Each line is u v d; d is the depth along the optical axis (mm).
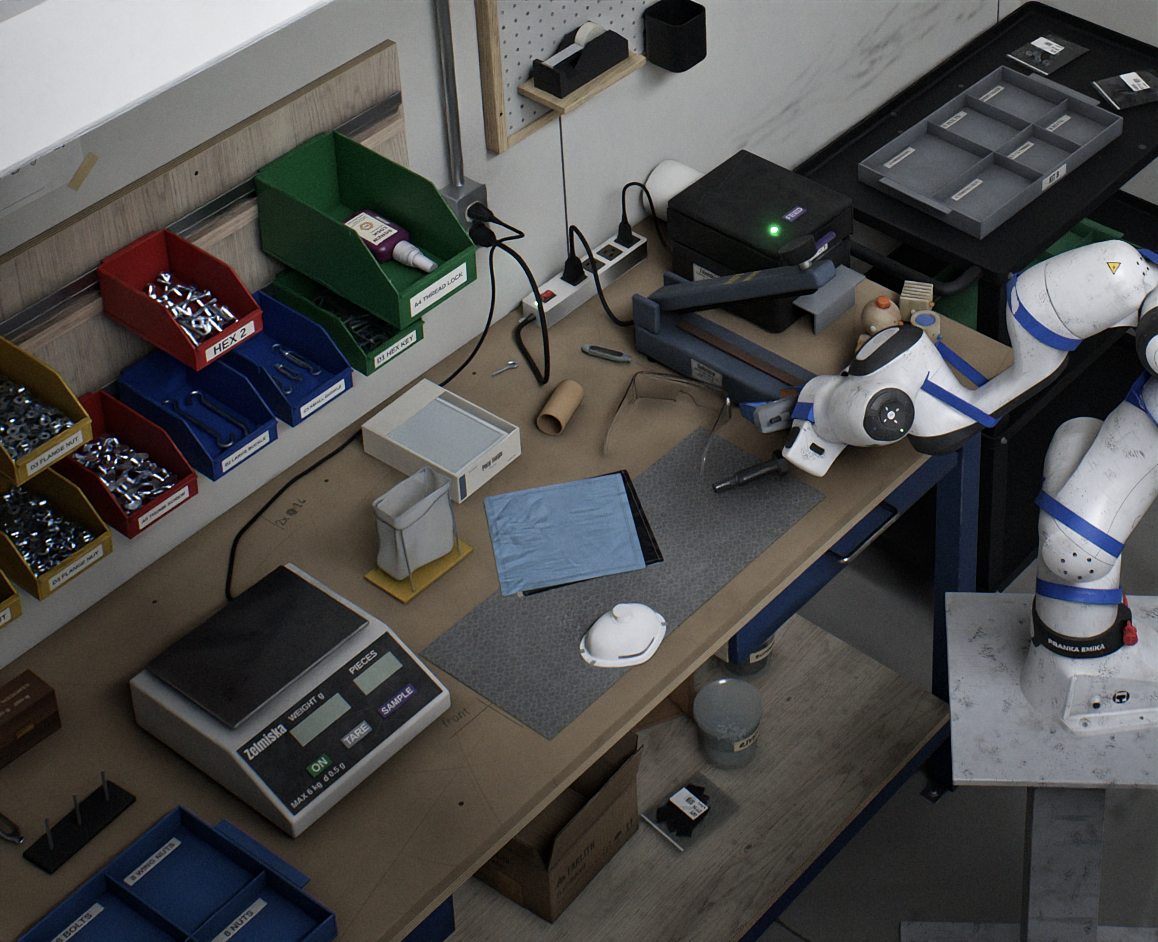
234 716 3172
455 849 3127
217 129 3378
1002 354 3917
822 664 4320
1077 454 3349
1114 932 4096
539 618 3446
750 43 4319
